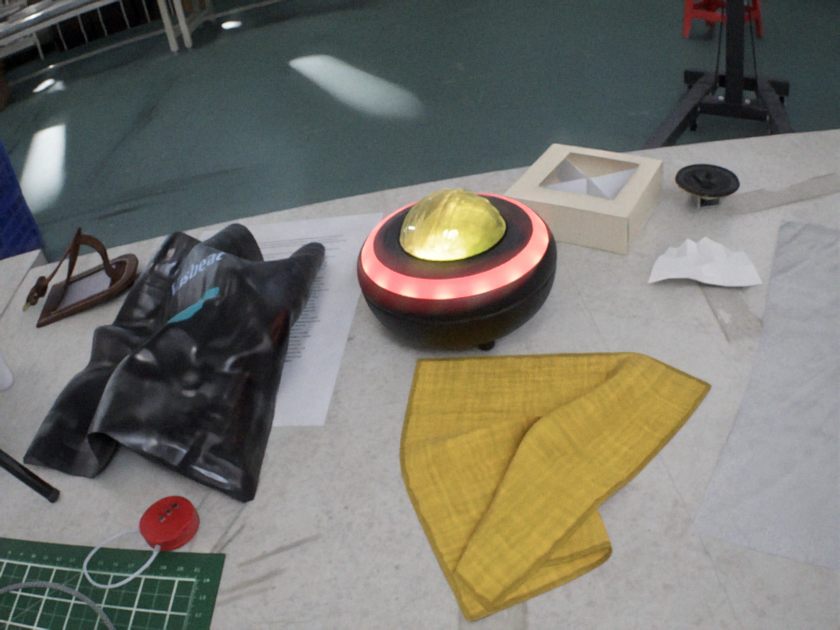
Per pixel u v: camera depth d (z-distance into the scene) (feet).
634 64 10.051
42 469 1.573
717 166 2.088
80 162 10.631
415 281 1.562
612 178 2.095
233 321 1.627
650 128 8.045
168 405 1.437
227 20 18.499
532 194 2.029
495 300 1.534
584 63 10.312
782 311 1.626
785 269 1.760
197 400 1.461
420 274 1.571
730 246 1.892
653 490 1.287
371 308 1.686
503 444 1.422
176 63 15.116
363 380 1.686
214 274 1.726
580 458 1.351
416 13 14.705
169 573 1.274
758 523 1.163
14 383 1.894
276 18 17.118
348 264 2.110
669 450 1.359
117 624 1.176
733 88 7.146
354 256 2.142
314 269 1.944
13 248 7.335
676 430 1.392
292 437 1.564
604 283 1.845
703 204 2.079
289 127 9.822
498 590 1.159
